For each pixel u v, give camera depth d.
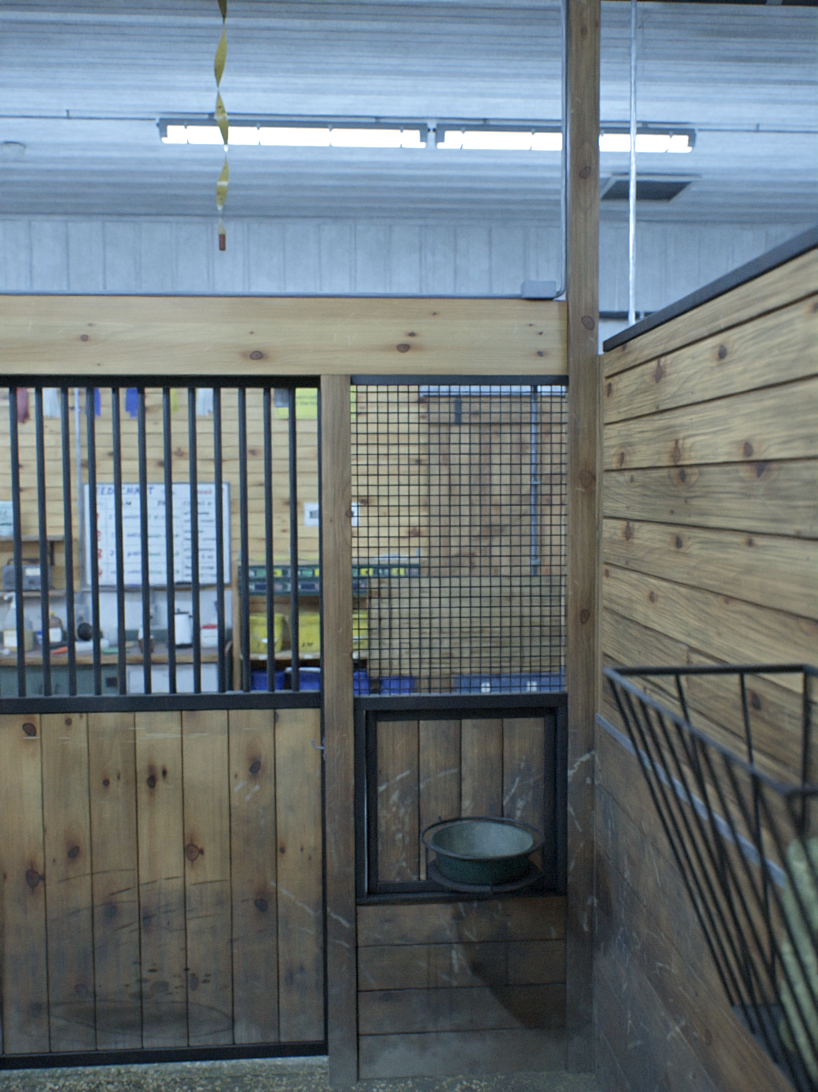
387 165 5.693
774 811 1.955
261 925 3.355
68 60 4.274
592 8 3.137
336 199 6.359
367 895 3.302
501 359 3.220
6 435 6.662
